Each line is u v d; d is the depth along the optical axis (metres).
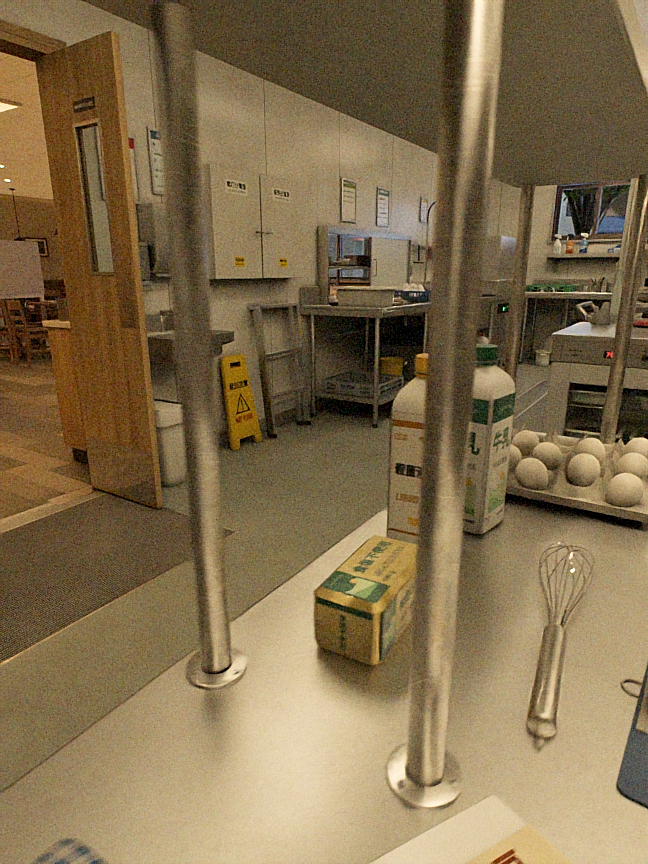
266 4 0.325
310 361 4.415
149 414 2.573
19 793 0.359
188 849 0.324
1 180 9.301
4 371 6.518
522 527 0.728
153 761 0.382
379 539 0.563
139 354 2.498
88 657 1.682
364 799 0.354
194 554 0.432
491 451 0.673
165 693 0.444
